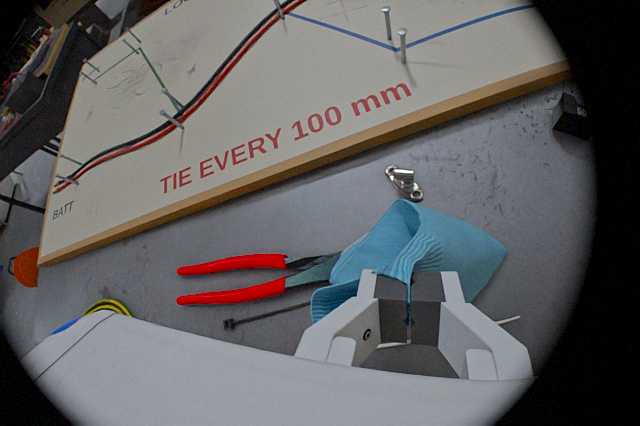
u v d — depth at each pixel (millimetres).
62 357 62
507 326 154
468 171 196
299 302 212
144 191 304
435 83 213
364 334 76
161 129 331
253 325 220
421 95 214
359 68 247
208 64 341
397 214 192
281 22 315
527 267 160
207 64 342
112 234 302
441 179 202
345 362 59
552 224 161
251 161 258
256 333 216
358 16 271
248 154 263
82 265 332
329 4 294
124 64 445
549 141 178
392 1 261
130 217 299
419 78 220
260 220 251
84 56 1026
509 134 192
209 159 281
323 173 242
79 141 414
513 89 188
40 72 868
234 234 257
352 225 217
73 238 332
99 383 53
